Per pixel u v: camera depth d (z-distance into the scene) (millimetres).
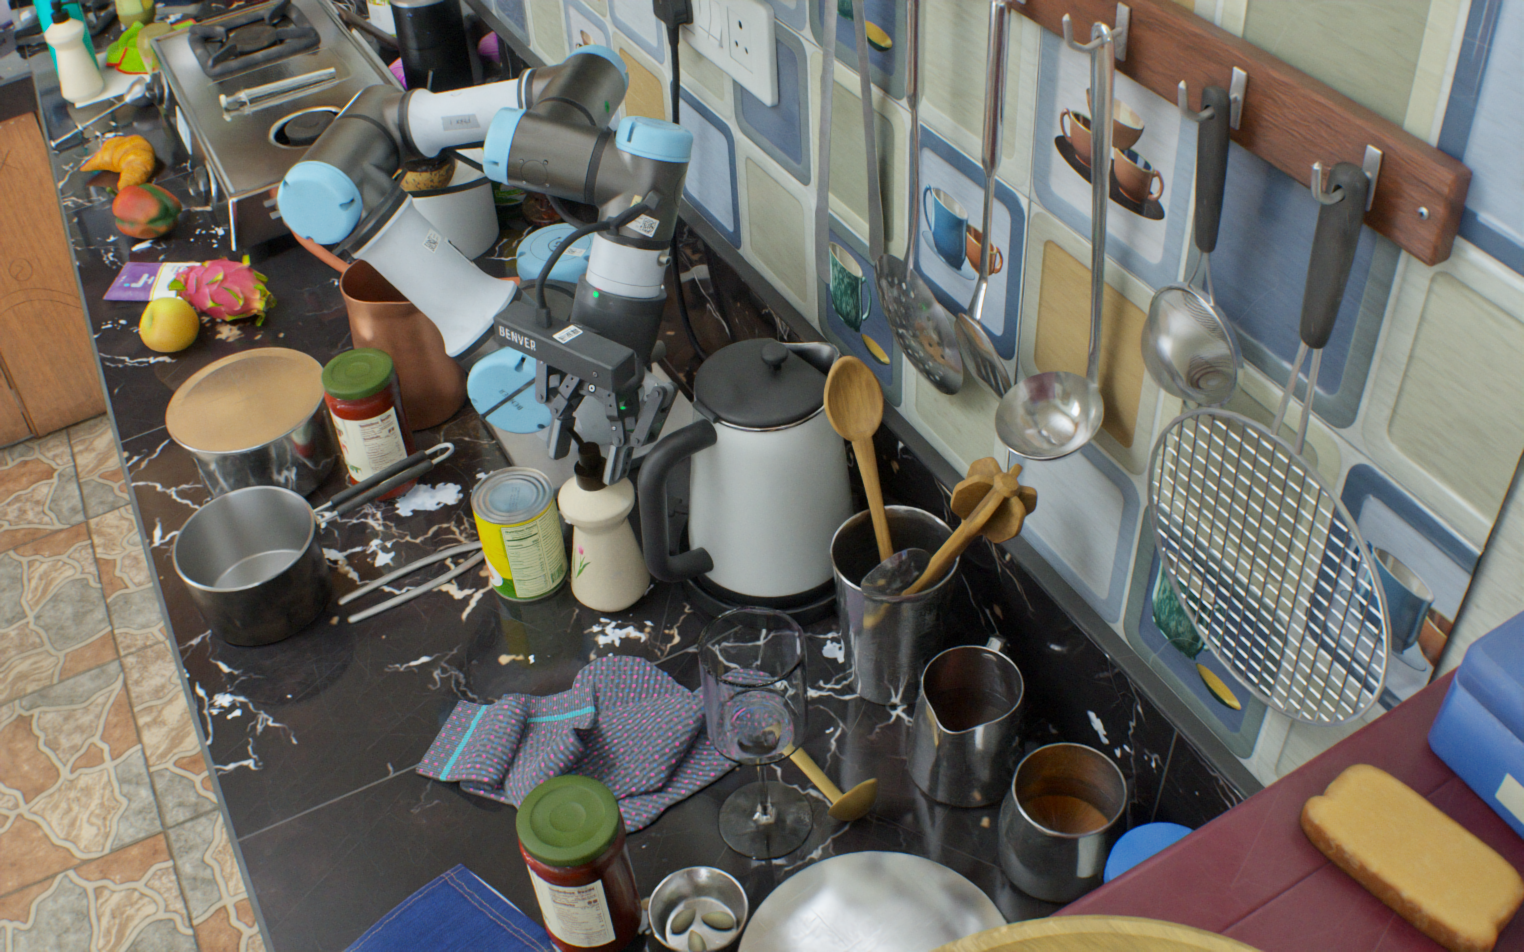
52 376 2704
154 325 1605
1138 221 870
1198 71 744
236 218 1729
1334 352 754
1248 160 760
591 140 1119
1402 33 629
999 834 1068
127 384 1609
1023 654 1192
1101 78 798
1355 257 714
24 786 2116
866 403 1159
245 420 1388
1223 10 730
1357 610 810
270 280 1757
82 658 2319
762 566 1251
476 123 1232
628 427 1219
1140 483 974
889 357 1256
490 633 1297
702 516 1257
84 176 2006
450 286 1245
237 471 1384
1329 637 841
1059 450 974
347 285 1456
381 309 1409
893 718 1206
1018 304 1031
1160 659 1029
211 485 1411
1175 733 1015
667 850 1116
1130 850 969
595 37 1636
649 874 1100
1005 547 1153
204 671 1273
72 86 2176
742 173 1396
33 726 2208
